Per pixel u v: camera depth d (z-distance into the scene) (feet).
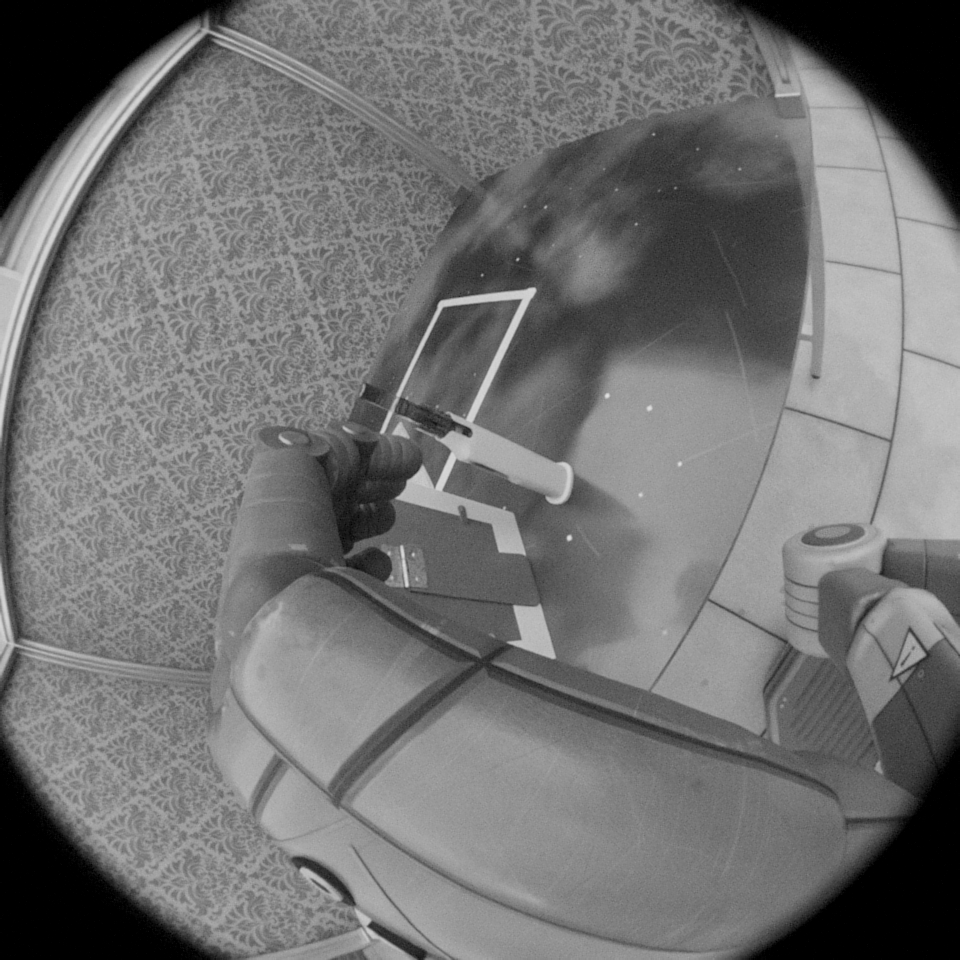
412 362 2.128
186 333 1.744
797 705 1.436
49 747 0.852
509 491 1.279
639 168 1.171
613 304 1.138
